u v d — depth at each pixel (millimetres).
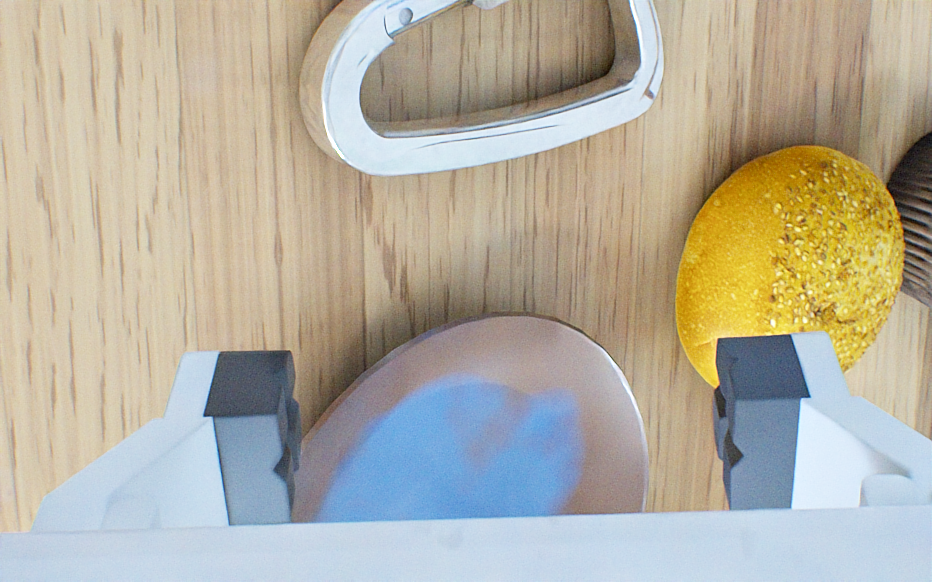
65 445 327
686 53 406
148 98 316
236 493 201
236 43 324
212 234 334
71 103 306
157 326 332
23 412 319
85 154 311
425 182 365
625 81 382
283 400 200
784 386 195
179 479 191
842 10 439
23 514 326
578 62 384
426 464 379
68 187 311
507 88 372
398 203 362
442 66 359
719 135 422
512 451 396
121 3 306
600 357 395
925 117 476
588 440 407
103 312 323
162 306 332
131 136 316
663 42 399
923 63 468
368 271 363
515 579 154
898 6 453
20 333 313
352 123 332
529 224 389
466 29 360
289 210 344
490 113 362
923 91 472
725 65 416
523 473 401
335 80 325
